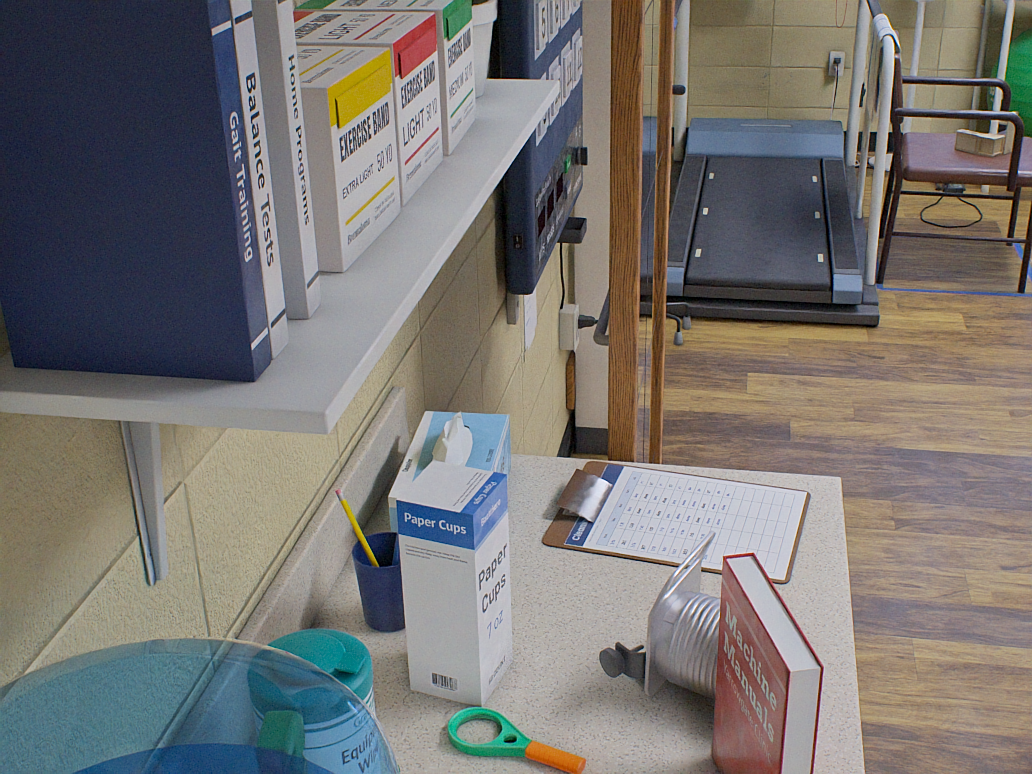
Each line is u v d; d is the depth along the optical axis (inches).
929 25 243.93
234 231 30.50
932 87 248.74
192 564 47.05
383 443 68.45
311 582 58.14
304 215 35.00
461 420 67.30
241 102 30.47
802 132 233.26
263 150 31.85
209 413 31.25
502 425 68.82
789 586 60.46
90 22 28.89
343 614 59.34
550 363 129.83
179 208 30.51
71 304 32.26
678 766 49.80
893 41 182.10
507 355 106.32
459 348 88.48
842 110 253.86
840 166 224.11
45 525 36.90
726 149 233.30
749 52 252.37
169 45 28.77
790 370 165.17
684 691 53.81
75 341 32.72
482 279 94.66
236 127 30.12
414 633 52.90
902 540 128.66
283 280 35.48
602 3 124.23
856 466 142.34
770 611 43.22
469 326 91.22
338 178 38.05
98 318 32.29
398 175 44.45
